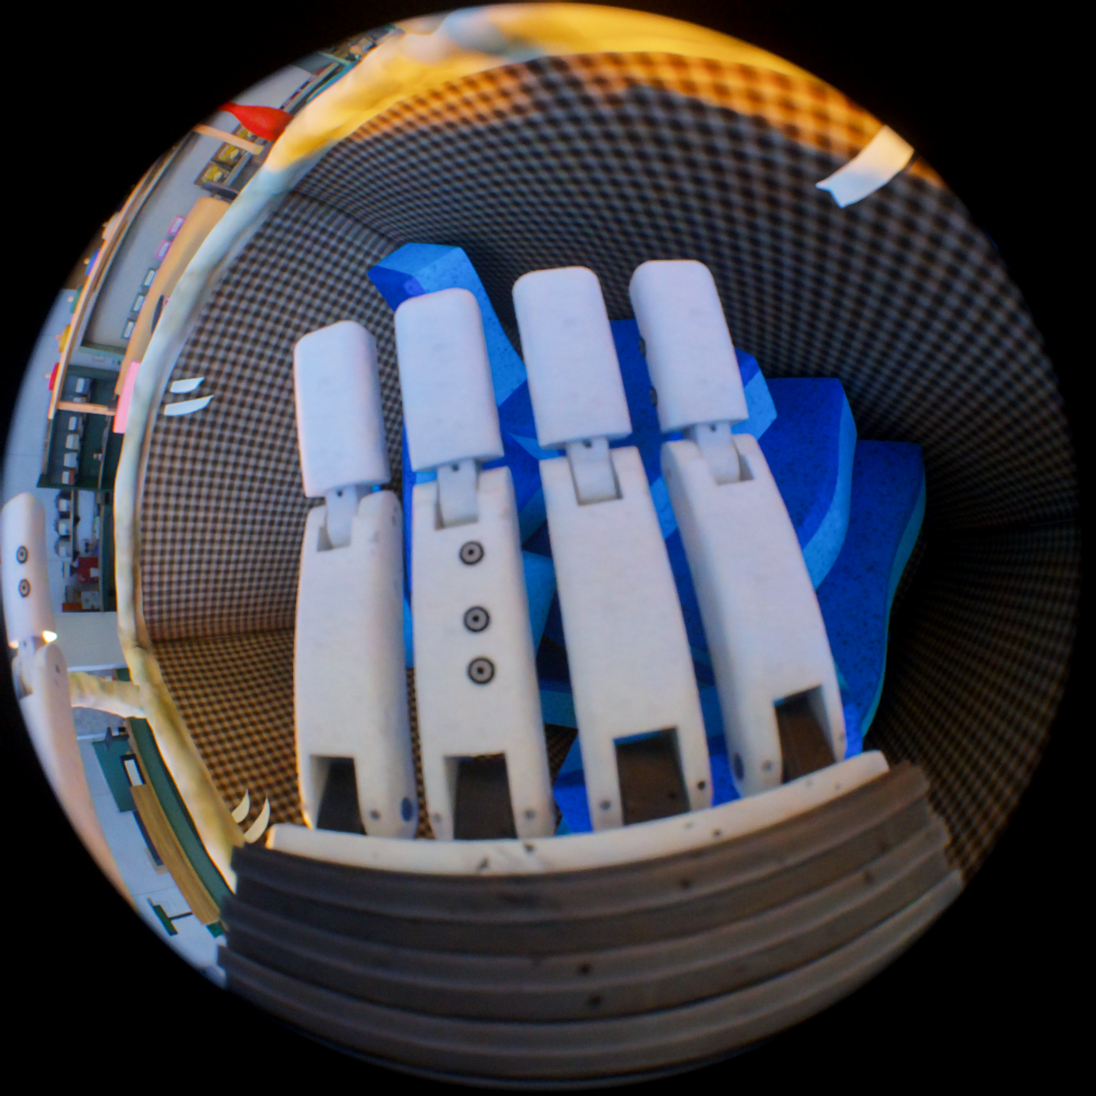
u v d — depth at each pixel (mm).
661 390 62
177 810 1321
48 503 1859
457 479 64
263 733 158
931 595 151
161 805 1261
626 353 141
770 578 50
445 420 60
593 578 53
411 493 195
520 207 106
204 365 124
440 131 68
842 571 102
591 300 58
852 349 89
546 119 57
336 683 51
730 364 58
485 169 86
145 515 128
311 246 133
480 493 61
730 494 56
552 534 58
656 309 58
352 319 174
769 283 88
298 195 105
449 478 64
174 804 1337
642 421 116
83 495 2283
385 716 52
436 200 111
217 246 91
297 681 52
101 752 1616
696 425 61
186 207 1010
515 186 93
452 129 67
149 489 126
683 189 68
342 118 54
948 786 68
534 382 61
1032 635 57
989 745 57
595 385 59
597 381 59
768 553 52
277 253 121
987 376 50
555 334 58
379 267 153
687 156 55
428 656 52
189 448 137
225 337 126
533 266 154
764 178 50
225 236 90
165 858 998
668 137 51
